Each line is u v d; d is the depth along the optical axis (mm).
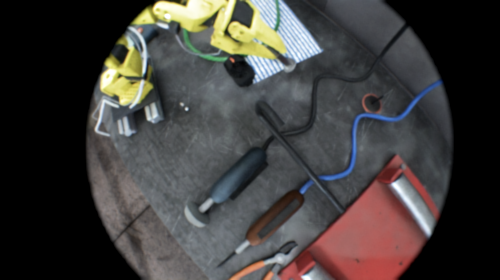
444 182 362
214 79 403
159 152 373
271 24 426
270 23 426
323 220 351
